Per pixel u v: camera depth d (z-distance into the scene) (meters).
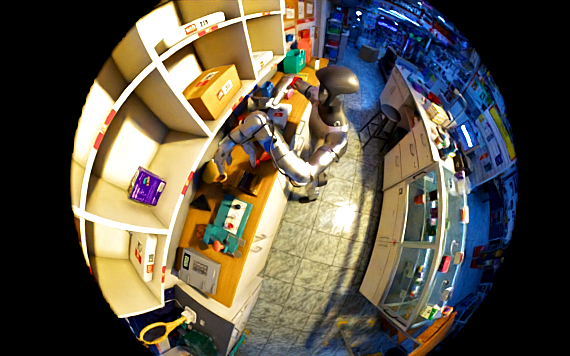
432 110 0.720
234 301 0.636
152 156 0.314
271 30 0.370
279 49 0.477
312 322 0.989
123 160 0.187
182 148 0.320
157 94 0.165
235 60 0.335
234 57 0.322
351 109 1.975
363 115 1.931
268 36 0.405
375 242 1.201
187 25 0.085
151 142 0.293
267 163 0.657
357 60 2.857
